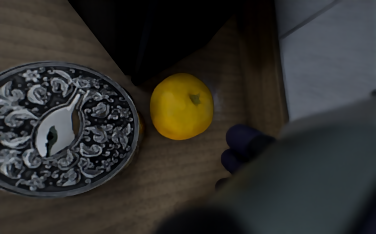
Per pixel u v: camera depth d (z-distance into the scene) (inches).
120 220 6.85
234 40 10.89
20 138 3.48
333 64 6.93
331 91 7.02
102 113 4.15
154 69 7.22
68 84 3.94
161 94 5.84
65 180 3.81
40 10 6.52
